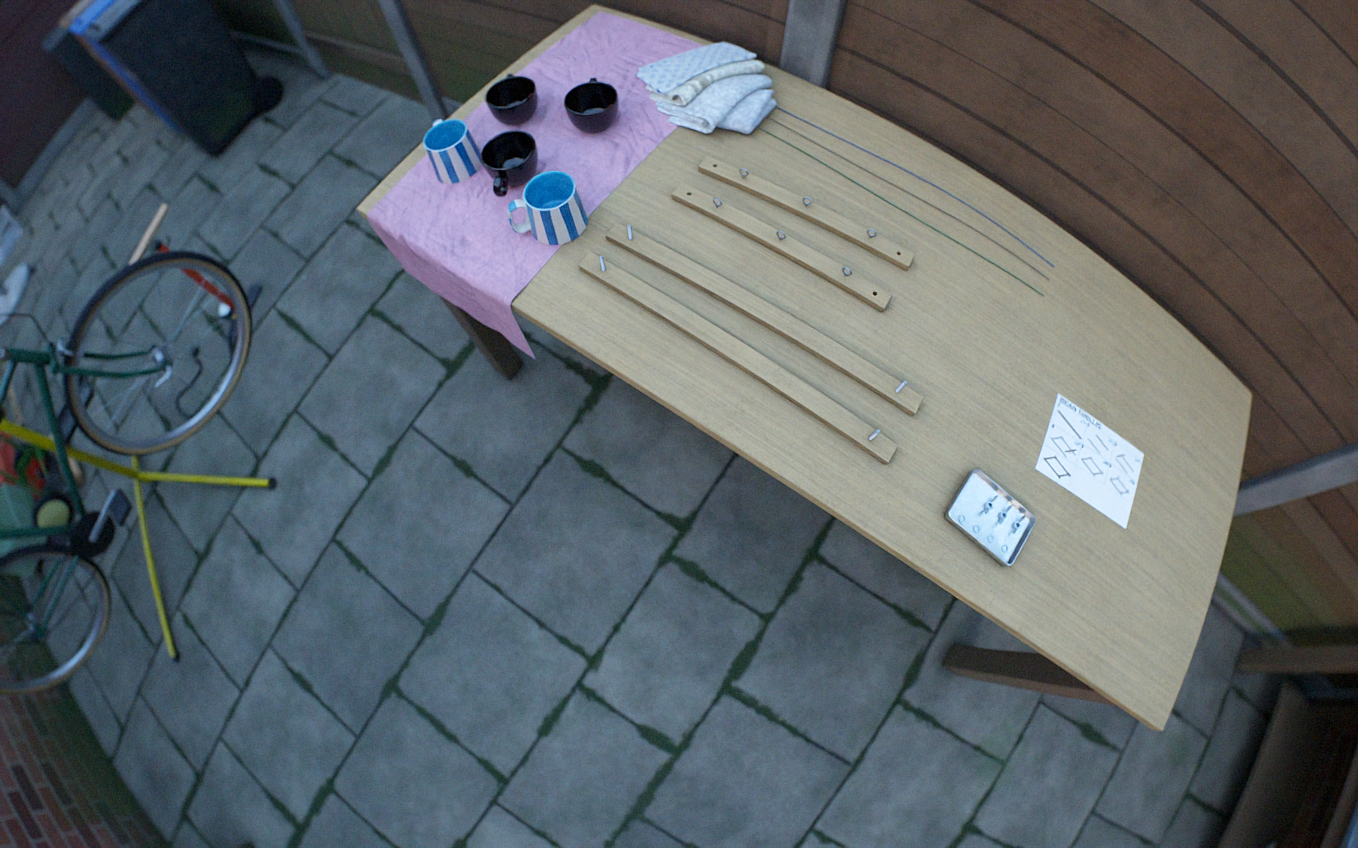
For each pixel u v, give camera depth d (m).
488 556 1.593
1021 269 0.895
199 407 1.722
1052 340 0.858
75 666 1.216
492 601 1.559
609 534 1.612
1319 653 1.063
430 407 1.714
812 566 1.589
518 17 1.294
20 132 1.871
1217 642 1.482
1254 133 0.506
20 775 0.850
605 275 0.865
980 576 0.756
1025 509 0.762
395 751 1.431
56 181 2.234
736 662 1.517
